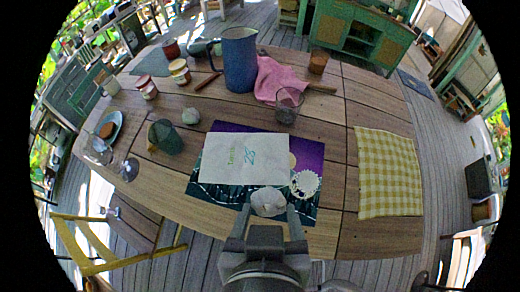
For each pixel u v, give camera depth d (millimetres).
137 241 509
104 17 916
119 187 355
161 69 589
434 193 1108
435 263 751
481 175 856
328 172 418
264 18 2462
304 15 1763
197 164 409
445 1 1121
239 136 444
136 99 512
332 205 378
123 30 1489
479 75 1036
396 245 320
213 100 509
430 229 939
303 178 378
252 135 452
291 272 98
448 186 1138
